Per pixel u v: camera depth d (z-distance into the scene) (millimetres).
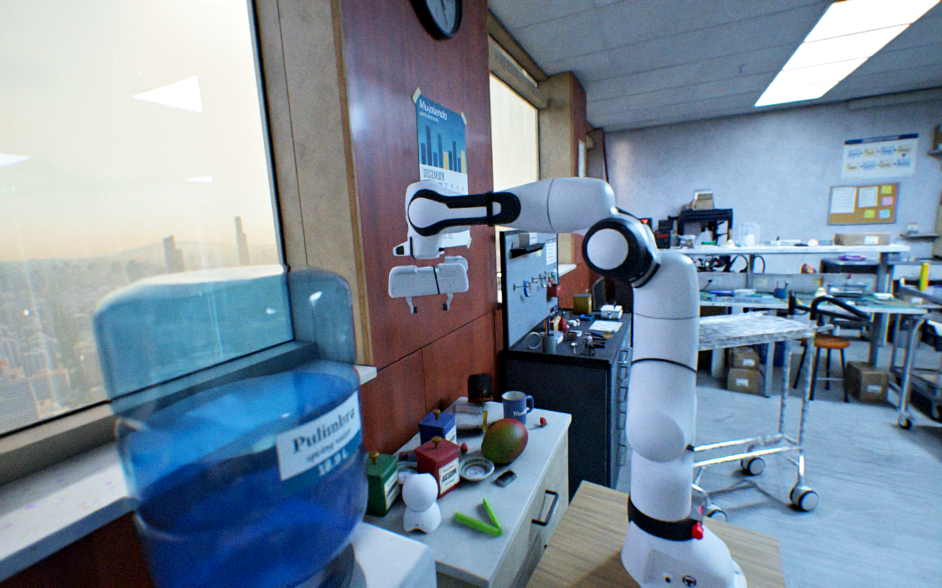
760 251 3282
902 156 4198
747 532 892
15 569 481
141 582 619
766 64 3172
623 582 783
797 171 4588
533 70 2970
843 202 4448
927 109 4067
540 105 3158
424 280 999
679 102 4128
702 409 3031
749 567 804
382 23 1089
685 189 5093
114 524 586
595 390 1713
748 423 2800
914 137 4138
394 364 1178
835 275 3297
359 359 1096
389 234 1142
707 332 1877
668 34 2570
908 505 1968
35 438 657
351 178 1005
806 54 2983
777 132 4608
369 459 935
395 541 640
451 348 1490
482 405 1422
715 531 899
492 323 1833
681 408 676
